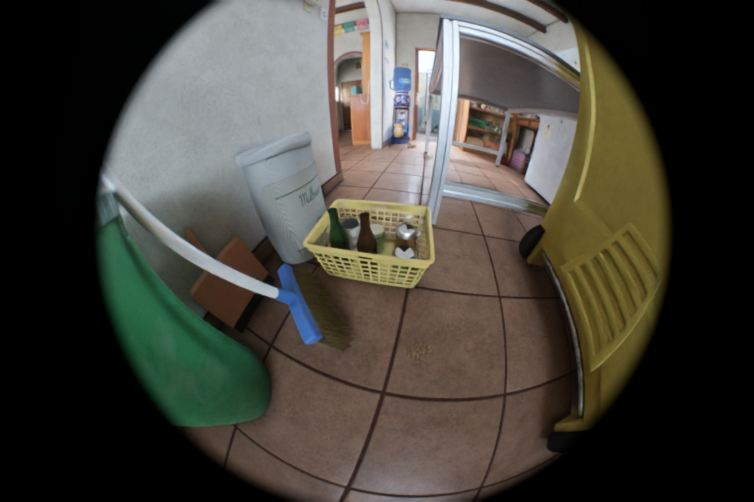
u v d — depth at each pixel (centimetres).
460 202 93.8
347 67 368.5
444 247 64.0
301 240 48.7
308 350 33.0
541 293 41.8
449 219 79.3
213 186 29.5
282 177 35.9
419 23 117.1
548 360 21.8
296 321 27.6
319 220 49.6
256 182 32.7
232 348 18.9
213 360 11.0
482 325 37.7
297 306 29.5
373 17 76.4
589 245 19.1
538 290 43.1
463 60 46.9
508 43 16.0
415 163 156.3
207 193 27.8
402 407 22.4
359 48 203.7
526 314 37.1
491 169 166.8
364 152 196.6
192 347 8.1
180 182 17.9
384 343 36.2
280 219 40.9
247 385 14.9
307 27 28.3
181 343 6.3
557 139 73.6
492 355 29.8
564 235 29.9
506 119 137.8
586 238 20.4
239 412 8.3
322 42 43.3
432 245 41.1
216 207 32.0
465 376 26.9
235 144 32.9
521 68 30.3
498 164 181.2
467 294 46.9
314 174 47.0
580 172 21.2
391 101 221.0
